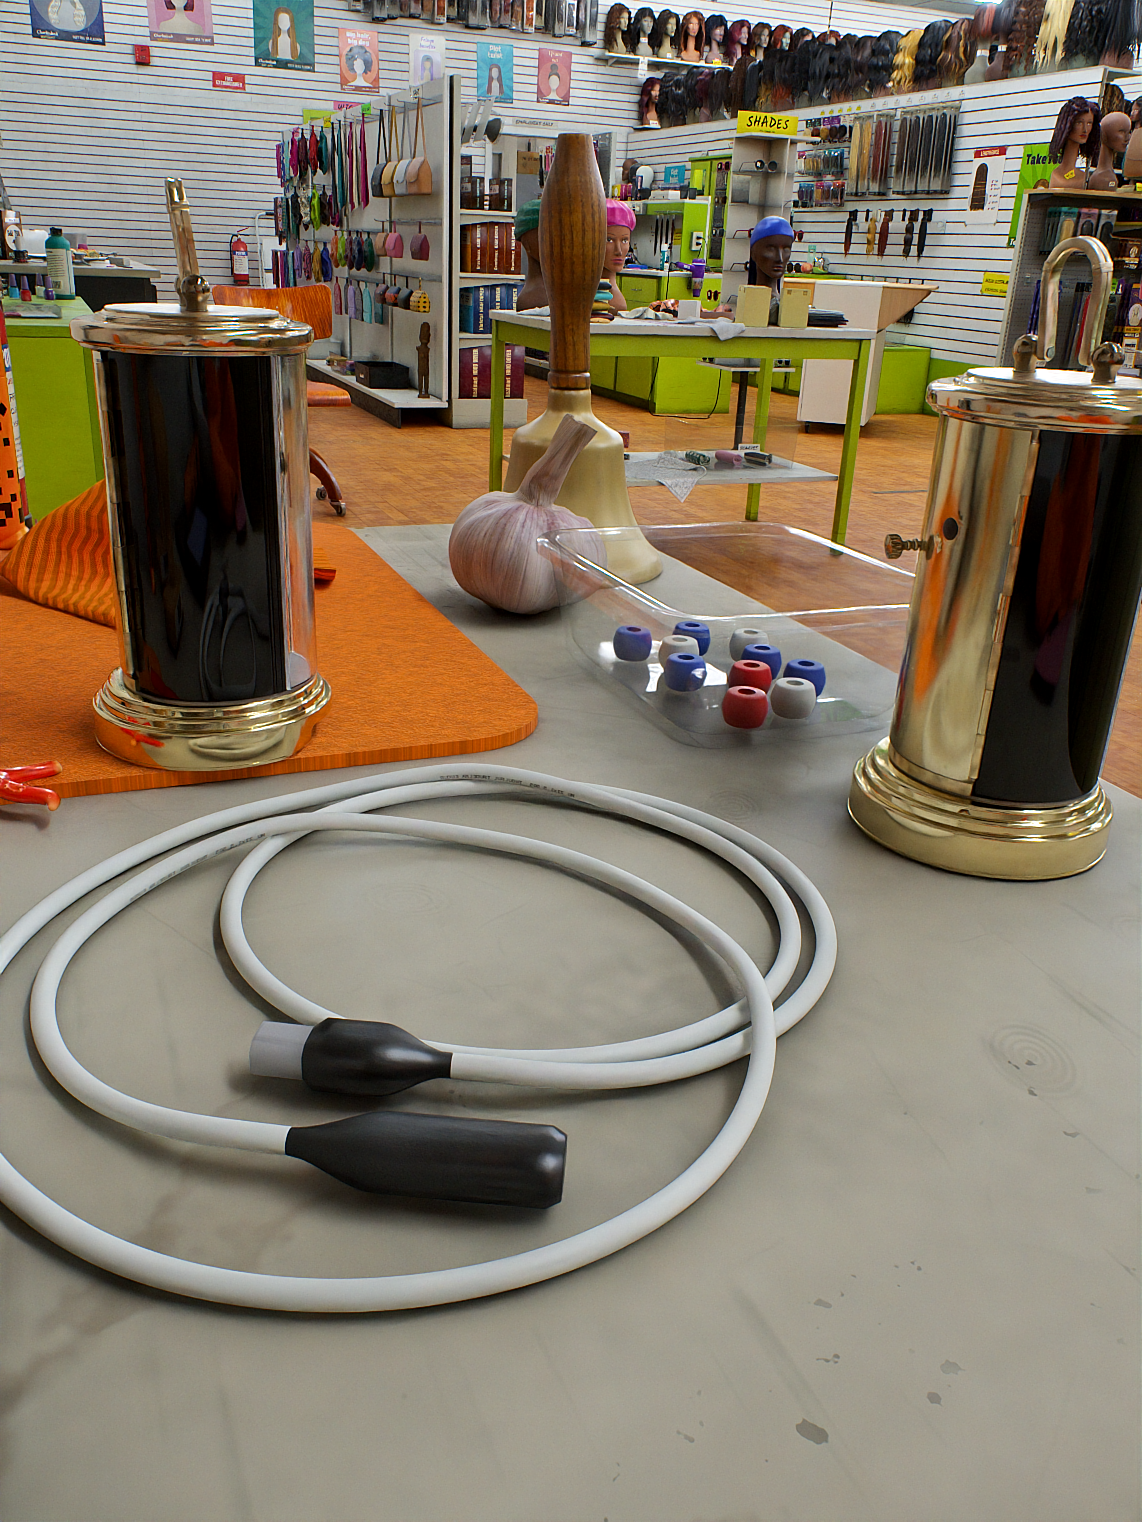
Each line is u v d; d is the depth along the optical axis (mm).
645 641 380
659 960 230
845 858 272
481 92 12315
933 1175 179
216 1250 160
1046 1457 137
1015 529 244
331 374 8611
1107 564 247
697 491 5763
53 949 217
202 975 218
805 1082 197
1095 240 240
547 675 379
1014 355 259
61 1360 143
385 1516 127
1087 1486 134
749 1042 200
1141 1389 146
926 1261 163
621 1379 144
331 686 350
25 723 314
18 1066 192
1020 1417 142
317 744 309
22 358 2634
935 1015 217
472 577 422
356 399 8105
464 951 229
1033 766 262
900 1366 147
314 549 485
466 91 12261
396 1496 129
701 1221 168
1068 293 7738
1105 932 247
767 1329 152
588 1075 188
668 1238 165
